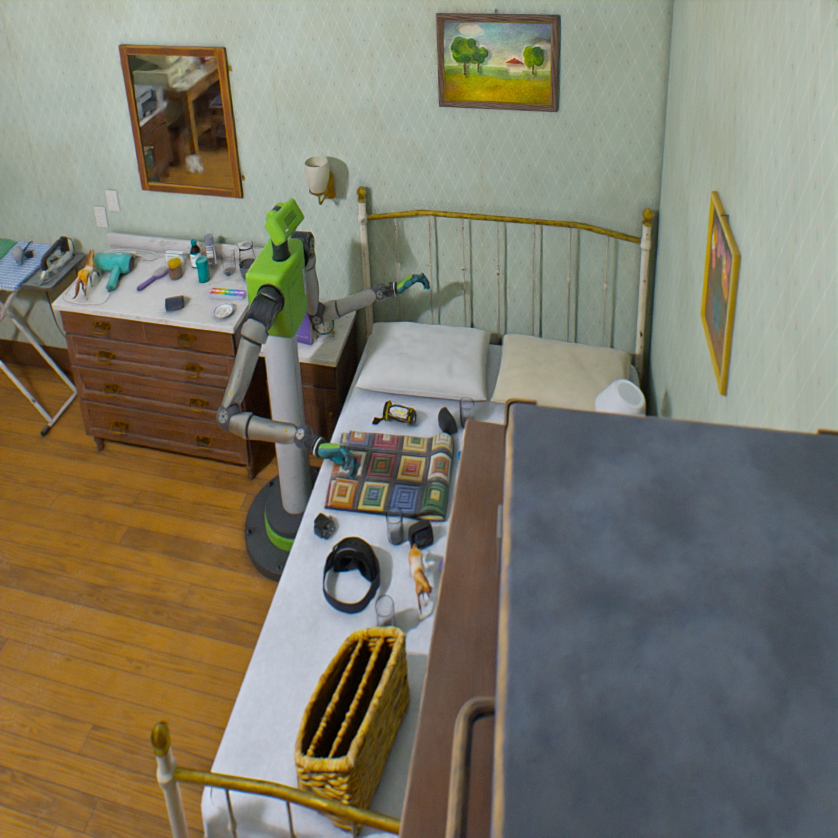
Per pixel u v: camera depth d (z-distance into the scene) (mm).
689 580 680
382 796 1922
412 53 3242
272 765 1998
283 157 3572
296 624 2338
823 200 1200
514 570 698
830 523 723
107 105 3744
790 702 586
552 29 3041
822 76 1216
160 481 3647
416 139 3363
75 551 3326
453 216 3364
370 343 3399
